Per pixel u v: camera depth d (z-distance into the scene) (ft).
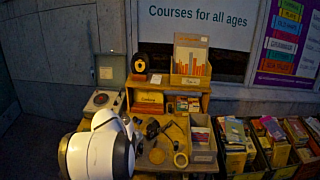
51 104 6.791
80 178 0.983
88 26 4.990
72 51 5.510
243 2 5.141
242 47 5.907
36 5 4.688
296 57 5.806
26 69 5.976
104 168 0.984
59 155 0.987
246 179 3.249
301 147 3.872
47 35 5.231
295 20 5.095
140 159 3.169
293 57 5.827
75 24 5.046
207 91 3.851
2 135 5.604
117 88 4.713
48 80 6.167
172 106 4.616
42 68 5.906
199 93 6.059
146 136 3.682
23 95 6.728
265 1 4.862
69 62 5.722
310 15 4.859
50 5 4.714
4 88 5.878
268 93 6.209
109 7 4.787
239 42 5.830
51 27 5.089
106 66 4.638
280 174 3.221
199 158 3.019
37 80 6.212
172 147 3.453
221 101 6.091
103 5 4.759
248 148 3.824
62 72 5.942
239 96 5.969
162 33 5.910
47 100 6.702
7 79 6.095
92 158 0.986
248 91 6.290
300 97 5.992
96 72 4.678
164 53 9.215
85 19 4.967
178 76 3.808
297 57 5.799
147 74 4.203
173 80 3.863
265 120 4.347
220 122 4.369
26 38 5.282
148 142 3.542
